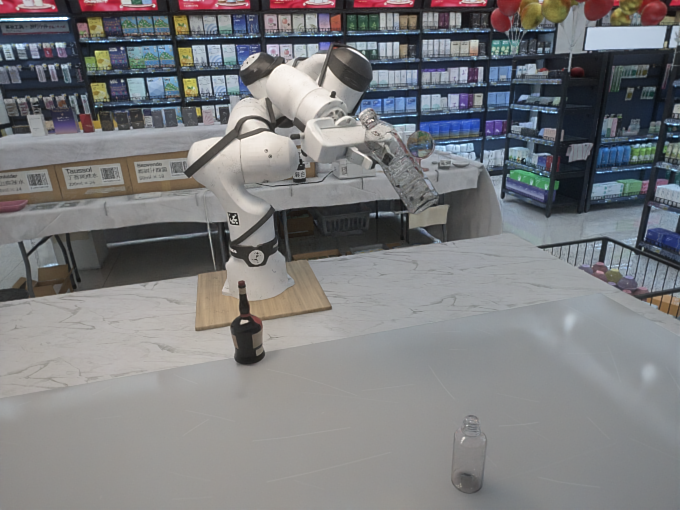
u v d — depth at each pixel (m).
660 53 4.077
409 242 3.928
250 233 1.088
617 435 0.691
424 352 0.916
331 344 0.957
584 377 0.822
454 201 3.515
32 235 2.453
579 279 1.201
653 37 4.436
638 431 0.696
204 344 0.981
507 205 4.849
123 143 2.563
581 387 0.797
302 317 1.073
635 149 4.421
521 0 4.258
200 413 0.775
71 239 3.455
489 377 0.834
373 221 4.518
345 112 0.868
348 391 0.814
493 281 1.211
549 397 0.777
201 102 5.286
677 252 3.181
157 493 0.628
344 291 1.192
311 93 0.839
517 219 4.394
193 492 0.627
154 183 2.687
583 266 1.732
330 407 0.777
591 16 3.679
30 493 0.635
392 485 0.625
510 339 0.947
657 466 0.634
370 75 0.922
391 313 1.074
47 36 4.700
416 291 1.175
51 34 4.703
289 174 1.069
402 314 1.067
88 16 4.404
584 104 4.259
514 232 4.056
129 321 1.088
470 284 1.200
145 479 0.651
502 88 6.150
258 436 0.720
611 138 4.257
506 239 1.500
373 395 0.801
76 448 0.711
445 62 5.834
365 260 1.381
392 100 5.461
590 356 0.880
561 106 4.019
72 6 4.318
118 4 4.403
